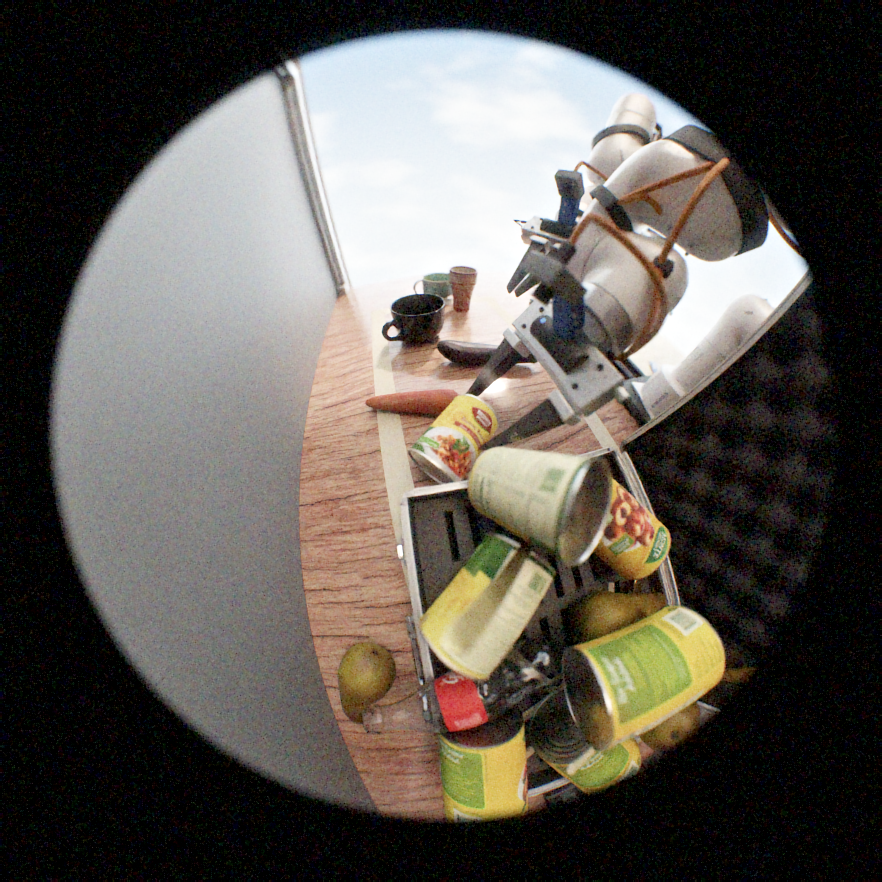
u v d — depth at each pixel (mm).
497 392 342
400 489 253
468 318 484
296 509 225
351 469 267
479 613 69
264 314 212
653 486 174
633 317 104
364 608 171
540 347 174
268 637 94
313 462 271
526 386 351
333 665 126
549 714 67
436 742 75
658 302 83
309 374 352
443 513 208
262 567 132
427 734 82
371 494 248
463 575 134
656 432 170
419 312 431
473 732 56
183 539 67
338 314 528
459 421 221
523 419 188
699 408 115
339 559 201
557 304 128
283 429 241
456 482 205
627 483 198
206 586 69
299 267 317
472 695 74
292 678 84
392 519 232
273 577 140
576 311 117
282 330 262
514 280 238
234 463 141
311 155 220
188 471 88
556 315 139
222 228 100
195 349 102
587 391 136
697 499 114
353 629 156
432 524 201
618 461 214
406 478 261
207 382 118
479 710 64
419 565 173
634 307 100
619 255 95
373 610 171
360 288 648
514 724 58
